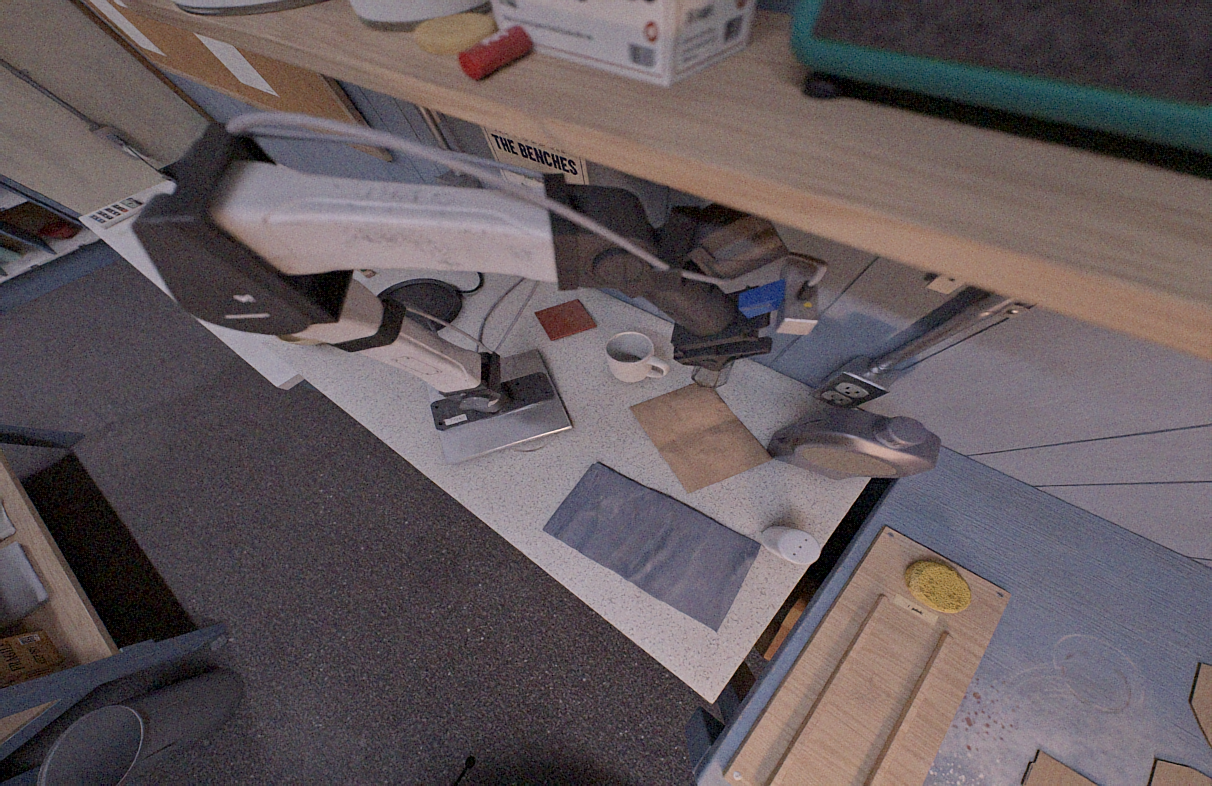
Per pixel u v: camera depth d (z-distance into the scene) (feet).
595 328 2.244
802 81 0.595
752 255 0.845
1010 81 0.411
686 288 0.964
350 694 3.661
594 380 2.061
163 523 4.637
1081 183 0.433
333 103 2.142
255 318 0.798
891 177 0.460
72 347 6.244
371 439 5.044
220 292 0.703
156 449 5.169
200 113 4.173
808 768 1.231
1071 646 1.366
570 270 0.796
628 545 1.619
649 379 2.043
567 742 3.387
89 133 3.725
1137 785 1.184
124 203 4.015
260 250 0.653
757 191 0.491
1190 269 0.361
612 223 0.737
